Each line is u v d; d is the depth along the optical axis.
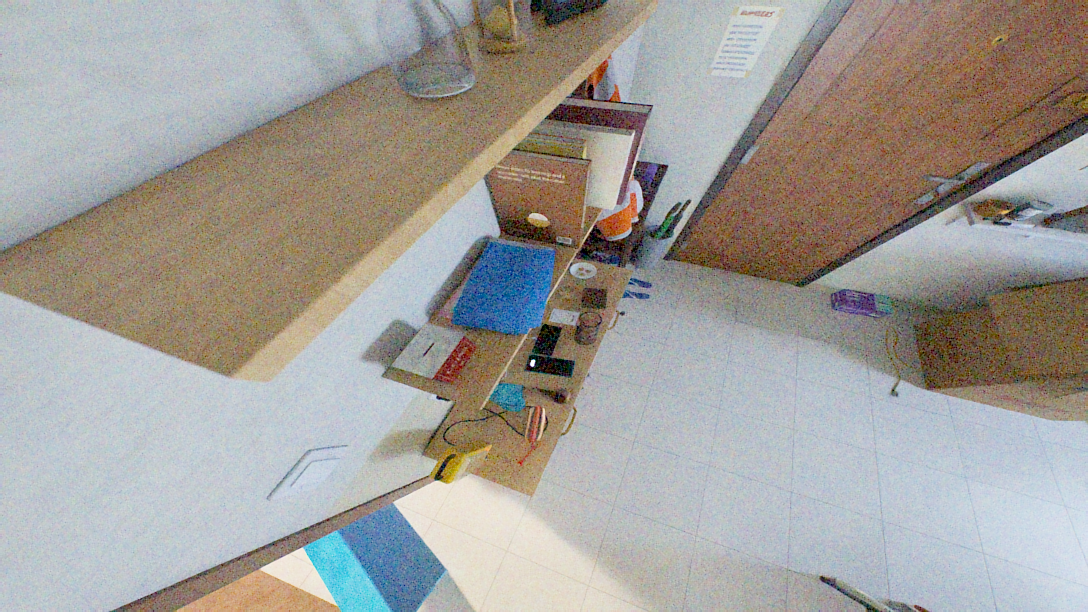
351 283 0.149
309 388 0.386
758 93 1.141
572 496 1.452
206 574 0.354
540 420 0.842
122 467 0.246
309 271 0.146
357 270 0.149
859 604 1.217
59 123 0.160
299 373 0.363
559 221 0.596
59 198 0.169
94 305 0.137
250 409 0.325
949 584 1.242
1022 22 0.816
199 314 0.133
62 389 0.200
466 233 0.571
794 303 2.041
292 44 0.232
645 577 1.281
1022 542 1.310
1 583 0.211
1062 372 1.199
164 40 0.179
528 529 1.385
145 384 0.237
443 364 0.438
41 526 0.217
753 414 1.643
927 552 1.300
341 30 0.257
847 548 1.315
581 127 0.575
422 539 1.370
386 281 0.431
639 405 1.687
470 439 0.838
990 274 1.571
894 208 1.399
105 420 0.225
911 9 0.852
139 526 0.275
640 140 0.578
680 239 2.024
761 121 1.220
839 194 1.412
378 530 1.229
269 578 1.292
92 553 0.251
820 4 0.892
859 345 1.854
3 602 0.216
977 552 1.296
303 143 0.216
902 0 0.840
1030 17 0.805
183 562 0.329
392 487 0.751
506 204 0.596
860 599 1.107
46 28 0.147
